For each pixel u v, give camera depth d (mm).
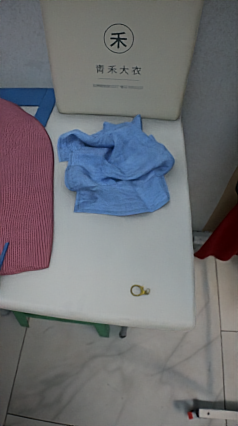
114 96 611
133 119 615
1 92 740
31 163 554
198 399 894
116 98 615
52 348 1017
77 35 503
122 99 615
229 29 575
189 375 945
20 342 1030
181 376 944
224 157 907
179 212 489
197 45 619
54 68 565
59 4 457
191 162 949
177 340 1023
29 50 682
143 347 1013
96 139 542
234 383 918
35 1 578
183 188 521
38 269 428
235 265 1200
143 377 948
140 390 922
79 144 594
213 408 874
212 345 1004
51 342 1030
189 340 1021
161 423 855
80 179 493
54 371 966
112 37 500
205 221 1237
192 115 790
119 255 443
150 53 517
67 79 587
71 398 911
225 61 639
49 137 609
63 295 405
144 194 509
